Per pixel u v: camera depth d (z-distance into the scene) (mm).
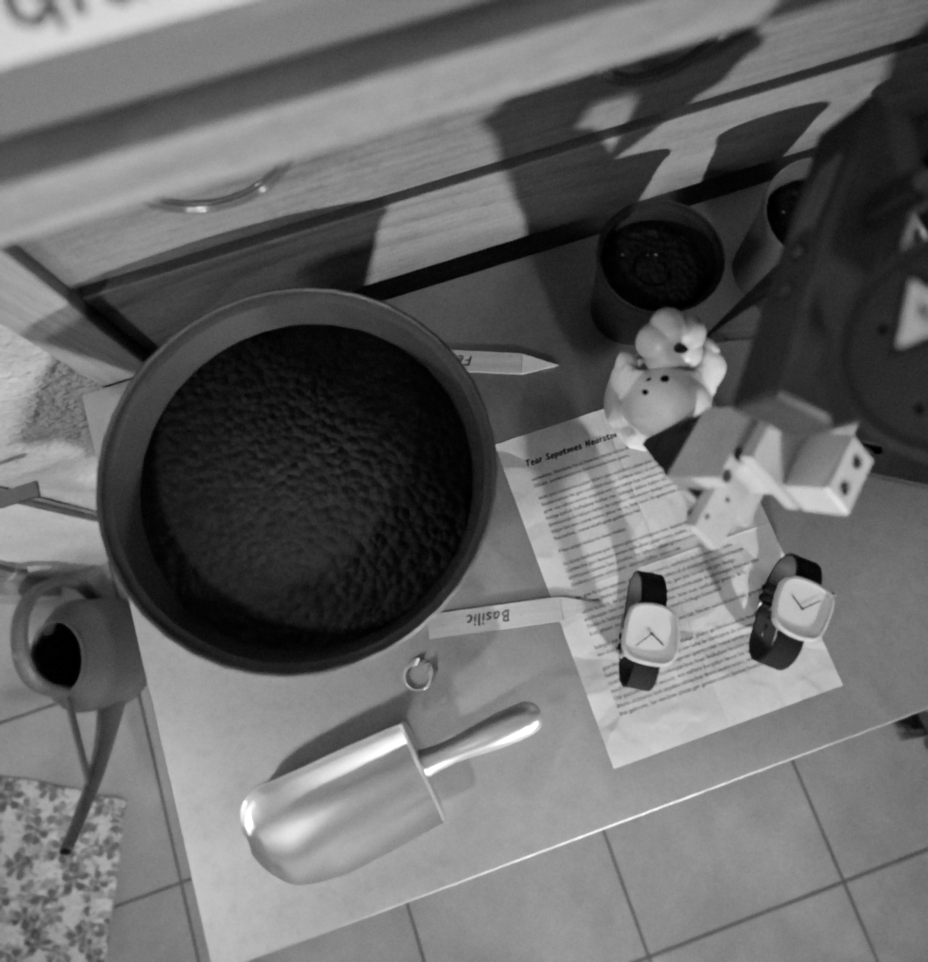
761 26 384
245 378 399
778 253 452
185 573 374
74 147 164
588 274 527
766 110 469
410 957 1178
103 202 176
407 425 391
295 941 425
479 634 466
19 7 134
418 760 416
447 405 394
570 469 491
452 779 446
